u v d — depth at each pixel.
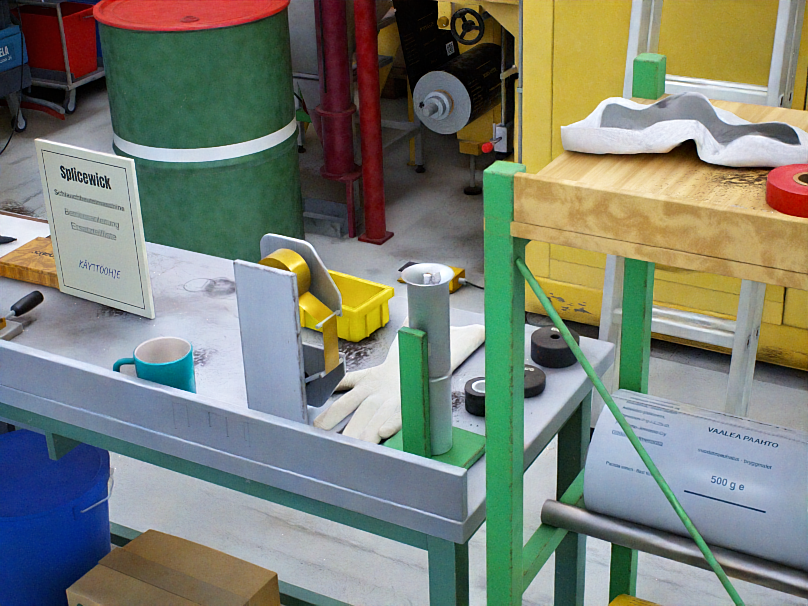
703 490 1.586
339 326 2.004
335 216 4.664
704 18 3.223
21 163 5.292
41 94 6.130
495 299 1.420
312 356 1.765
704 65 3.273
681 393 3.501
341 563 2.899
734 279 3.474
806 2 3.086
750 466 1.569
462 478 1.554
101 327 2.079
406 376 1.629
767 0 3.129
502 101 4.016
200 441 1.756
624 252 1.318
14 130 5.614
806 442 1.579
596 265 3.666
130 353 1.997
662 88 1.725
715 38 3.231
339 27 4.248
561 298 3.764
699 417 1.639
